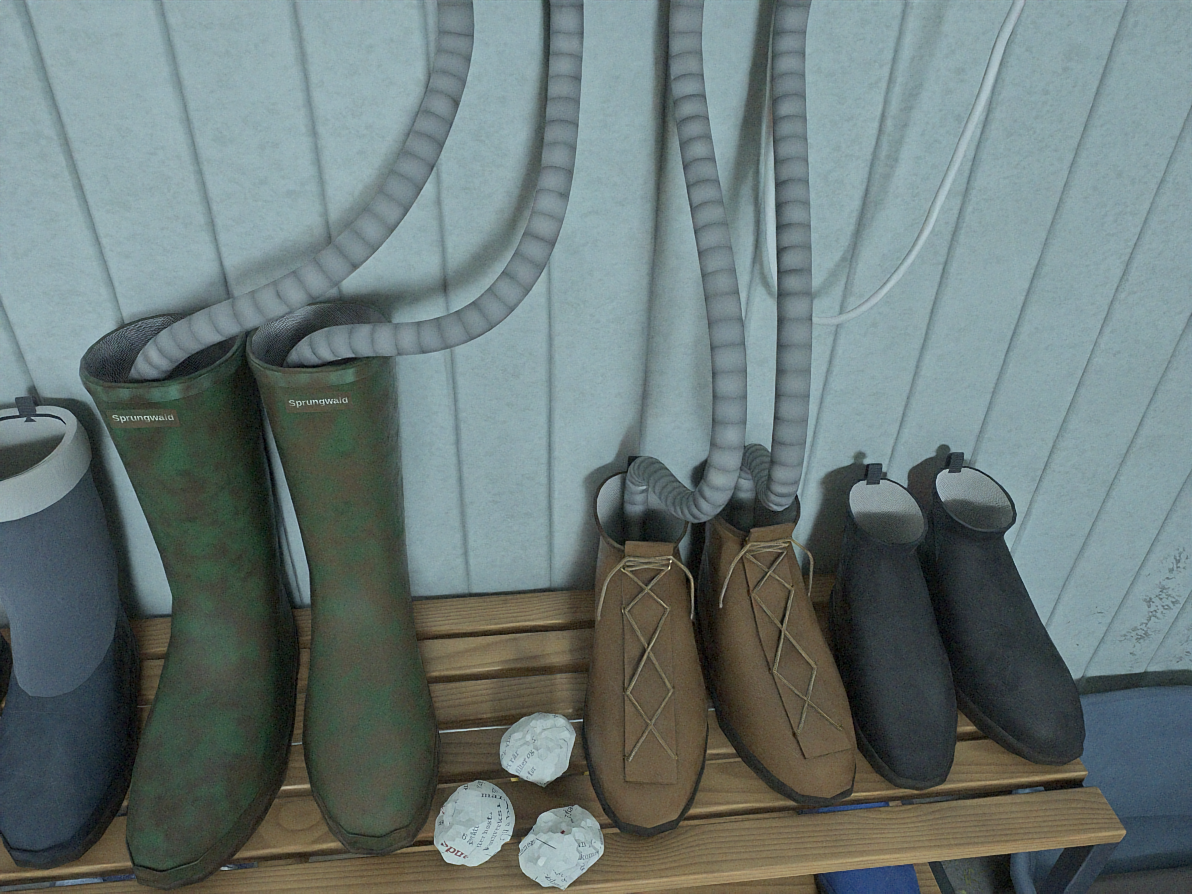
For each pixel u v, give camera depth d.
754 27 0.704
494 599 1.015
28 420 0.793
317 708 0.796
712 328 0.616
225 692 0.787
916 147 0.777
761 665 0.838
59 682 0.790
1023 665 0.860
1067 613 1.177
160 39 0.661
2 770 0.754
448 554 0.991
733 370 0.611
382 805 0.742
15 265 0.747
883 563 0.893
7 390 0.813
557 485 0.951
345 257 0.610
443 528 0.968
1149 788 1.281
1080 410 0.974
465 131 0.725
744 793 0.822
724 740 0.868
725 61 0.717
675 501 0.727
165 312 0.786
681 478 0.966
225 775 0.749
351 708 0.789
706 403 0.911
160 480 0.710
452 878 0.751
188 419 0.680
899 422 0.956
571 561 1.019
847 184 0.790
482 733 0.869
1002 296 0.877
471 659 0.943
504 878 0.752
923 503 1.029
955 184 0.802
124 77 0.673
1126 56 0.752
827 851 0.778
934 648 0.864
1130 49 0.749
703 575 0.950
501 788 0.821
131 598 0.975
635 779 0.758
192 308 0.787
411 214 0.760
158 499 0.723
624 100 0.725
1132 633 1.218
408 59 0.689
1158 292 0.895
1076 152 0.802
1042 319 0.898
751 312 0.856
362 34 0.675
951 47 0.731
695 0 0.632
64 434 0.796
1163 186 0.829
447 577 1.011
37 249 0.741
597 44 0.698
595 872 0.758
